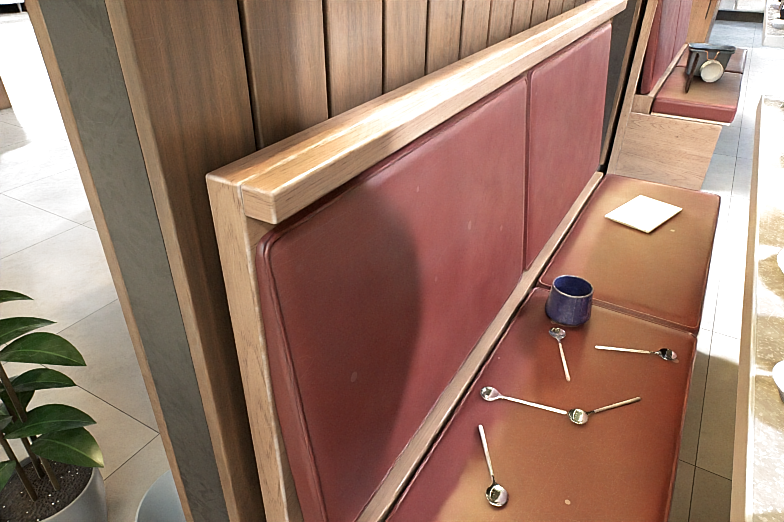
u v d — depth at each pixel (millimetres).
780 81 4577
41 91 4114
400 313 713
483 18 934
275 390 573
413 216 709
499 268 1043
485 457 825
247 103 511
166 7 413
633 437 861
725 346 1732
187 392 609
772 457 479
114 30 399
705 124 2462
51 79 466
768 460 476
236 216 466
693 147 2528
